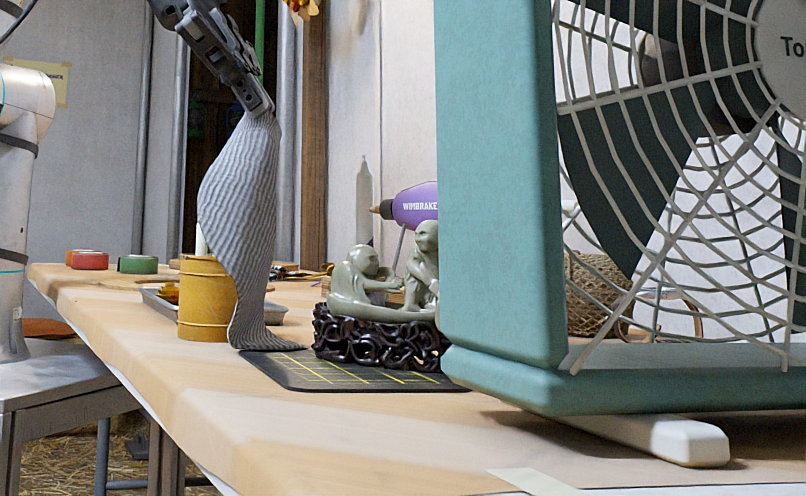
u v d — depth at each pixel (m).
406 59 1.802
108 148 4.362
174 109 3.644
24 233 1.340
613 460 0.444
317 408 0.544
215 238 0.755
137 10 4.549
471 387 0.522
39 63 4.355
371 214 1.079
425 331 0.679
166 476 1.314
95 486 1.791
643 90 0.506
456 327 0.531
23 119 1.359
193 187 5.639
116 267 1.940
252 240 0.770
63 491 2.868
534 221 0.473
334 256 2.080
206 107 5.771
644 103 0.548
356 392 0.597
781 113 0.530
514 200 0.487
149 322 0.957
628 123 0.500
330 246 2.107
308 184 2.127
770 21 0.540
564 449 0.463
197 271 0.833
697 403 0.473
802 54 0.541
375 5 1.963
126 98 4.438
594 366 0.476
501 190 0.499
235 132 0.820
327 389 0.594
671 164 0.570
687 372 0.480
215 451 0.498
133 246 4.253
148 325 0.930
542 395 0.454
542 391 0.454
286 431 0.483
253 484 0.433
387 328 0.693
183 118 3.644
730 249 1.011
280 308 0.960
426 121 1.703
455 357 0.533
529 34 0.495
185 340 0.826
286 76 2.399
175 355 0.733
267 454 0.438
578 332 0.948
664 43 0.613
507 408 0.562
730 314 0.608
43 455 3.285
